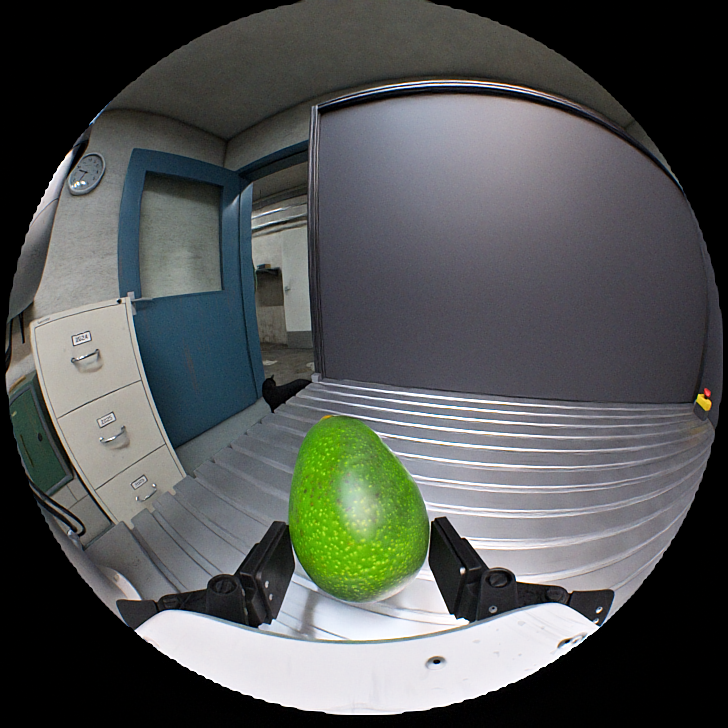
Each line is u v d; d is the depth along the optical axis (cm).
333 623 8.8
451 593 5.2
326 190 41.2
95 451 41.3
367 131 34.1
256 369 190.4
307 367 278.4
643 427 21.3
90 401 42.5
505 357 39.7
